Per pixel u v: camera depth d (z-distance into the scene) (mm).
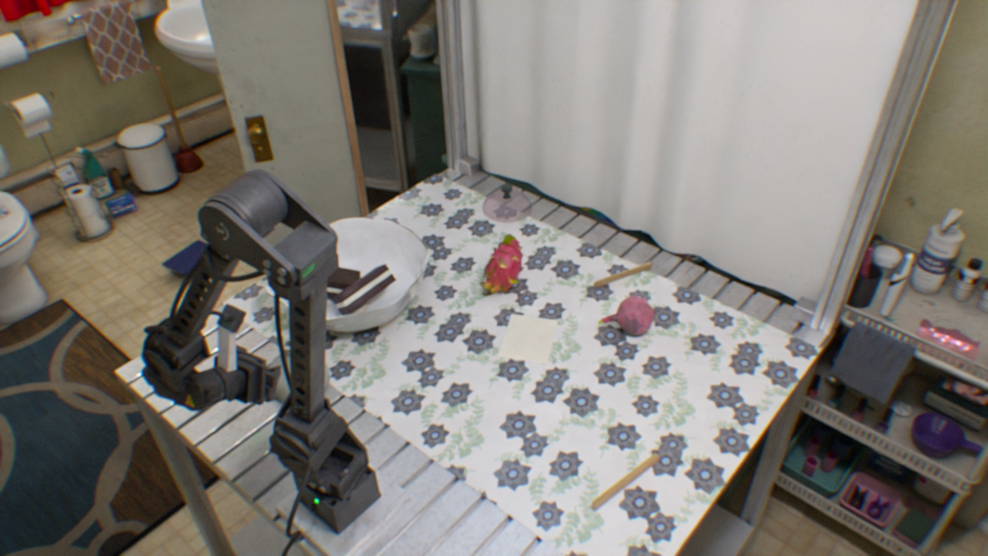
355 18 2183
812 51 1262
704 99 1437
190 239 3281
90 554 2107
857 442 2158
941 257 1676
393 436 1296
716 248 1605
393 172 2531
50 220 3426
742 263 1574
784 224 1470
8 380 2638
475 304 1554
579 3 1522
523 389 1370
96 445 2405
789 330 1471
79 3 3160
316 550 1132
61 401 2555
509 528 1152
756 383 1365
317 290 873
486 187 1900
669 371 1394
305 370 968
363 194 2542
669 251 1676
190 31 3183
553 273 1626
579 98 1649
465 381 1389
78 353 2733
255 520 1926
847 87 1259
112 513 2208
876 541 1934
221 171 3719
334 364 1432
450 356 1440
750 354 1422
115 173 3556
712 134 1478
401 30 2243
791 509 2169
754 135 1411
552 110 1715
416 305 1557
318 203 2529
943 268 1693
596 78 1606
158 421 1509
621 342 1457
